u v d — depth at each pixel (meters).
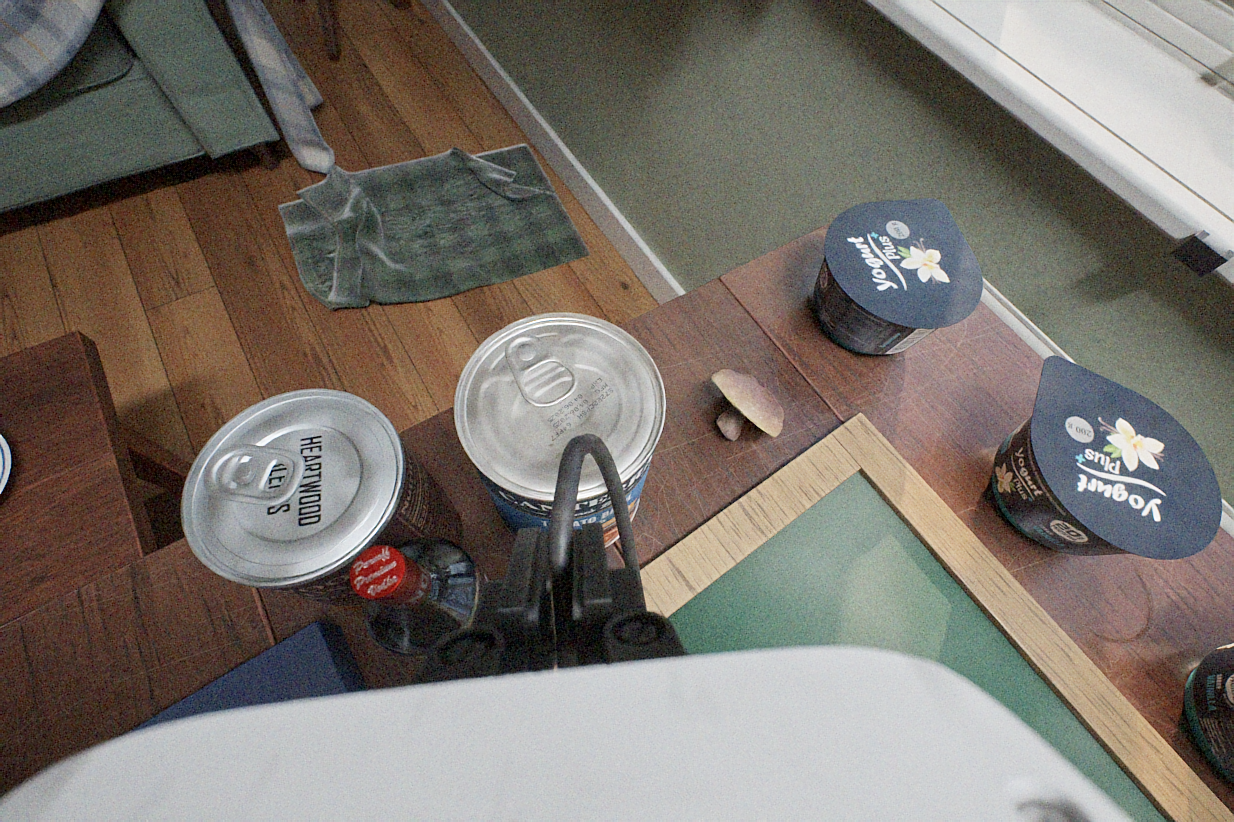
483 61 1.509
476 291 1.254
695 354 0.371
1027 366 0.394
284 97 1.174
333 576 0.190
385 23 1.661
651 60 0.908
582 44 1.066
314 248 1.255
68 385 0.609
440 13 1.623
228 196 1.308
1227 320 0.439
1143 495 0.286
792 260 0.418
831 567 0.310
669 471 0.332
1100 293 0.506
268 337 1.151
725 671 0.056
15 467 0.565
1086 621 0.315
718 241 0.987
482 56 1.498
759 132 0.776
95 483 0.566
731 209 0.912
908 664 0.057
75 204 1.255
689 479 0.331
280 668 0.243
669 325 0.380
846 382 0.373
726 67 0.772
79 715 0.251
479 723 0.050
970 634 0.301
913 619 0.302
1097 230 0.485
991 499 0.344
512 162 1.441
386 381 1.132
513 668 0.090
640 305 1.280
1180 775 0.274
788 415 0.357
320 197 1.316
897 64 0.567
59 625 0.266
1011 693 0.289
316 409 0.209
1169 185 0.419
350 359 1.146
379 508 0.195
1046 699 0.290
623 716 0.050
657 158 1.029
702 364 0.368
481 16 1.418
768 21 0.676
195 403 1.072
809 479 0.326
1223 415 0.470
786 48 0.672
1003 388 0.383
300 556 0.185
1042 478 0.293
